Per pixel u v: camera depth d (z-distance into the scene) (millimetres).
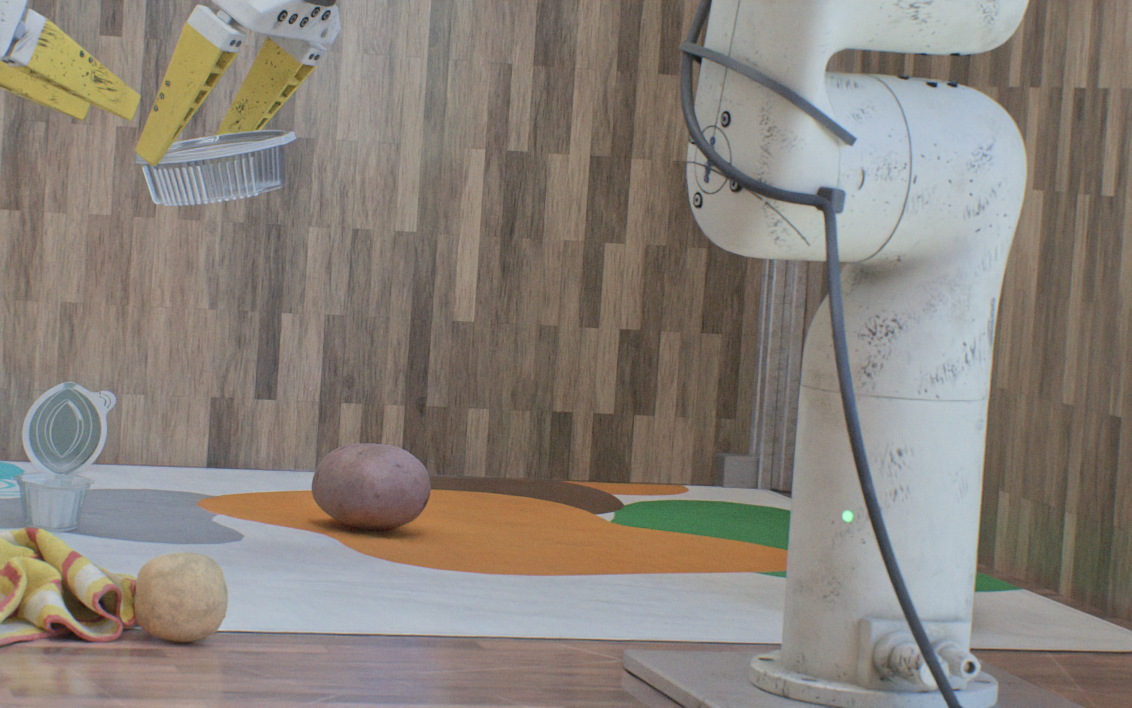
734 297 2550
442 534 2136
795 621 1562
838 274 1443
